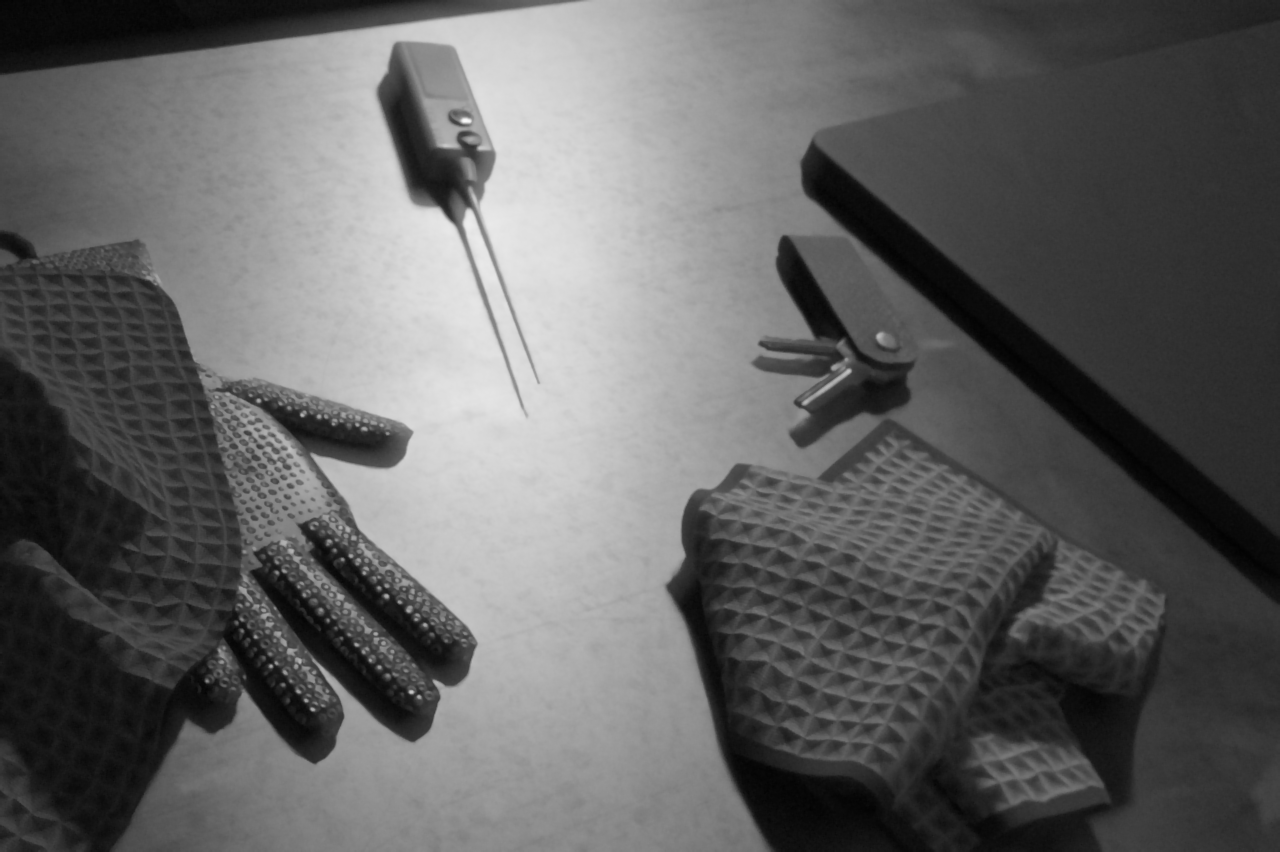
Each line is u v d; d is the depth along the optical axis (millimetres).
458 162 651
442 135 655
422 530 533
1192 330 662
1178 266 692
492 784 472
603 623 521
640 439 582
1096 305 661
